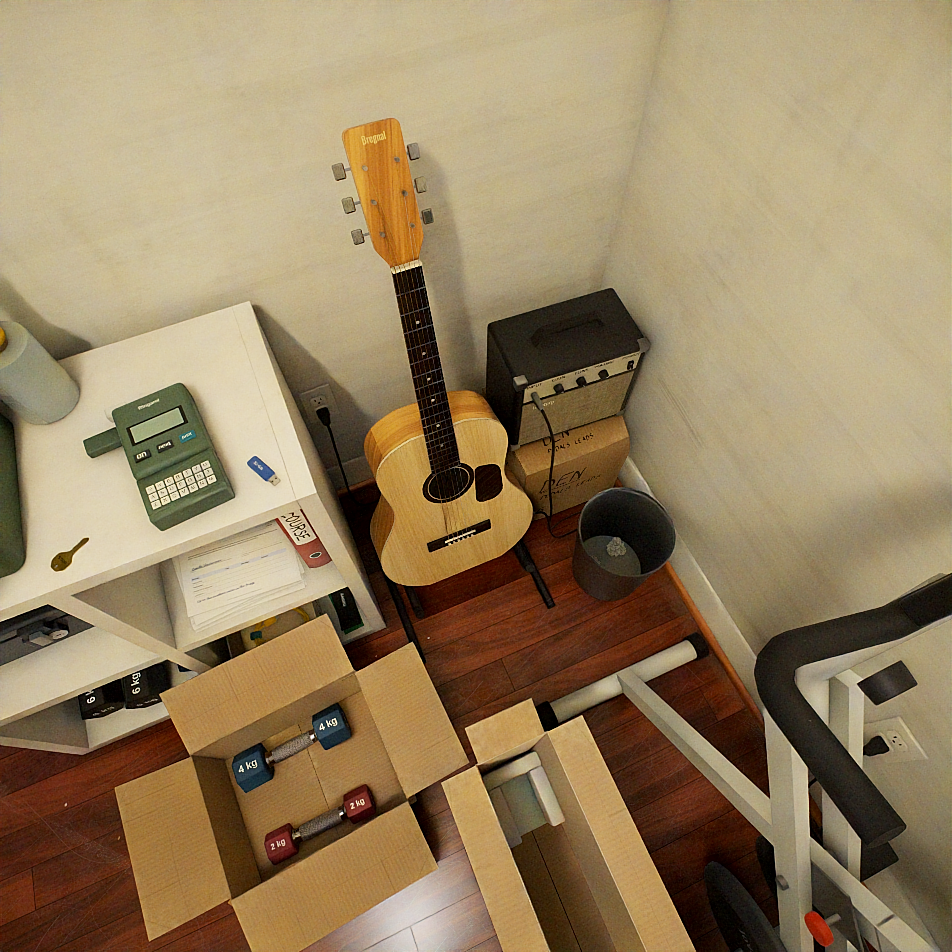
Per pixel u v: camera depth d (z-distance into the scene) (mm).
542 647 1543
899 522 891
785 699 432
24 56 691
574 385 1292
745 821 1367
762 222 928
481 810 1025
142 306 1013
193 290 1027
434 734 1261
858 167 755
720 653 1520
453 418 1163
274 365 1057
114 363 993
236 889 1182
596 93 1025
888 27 665
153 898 1106
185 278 1002
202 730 1259
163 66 751
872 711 1098
